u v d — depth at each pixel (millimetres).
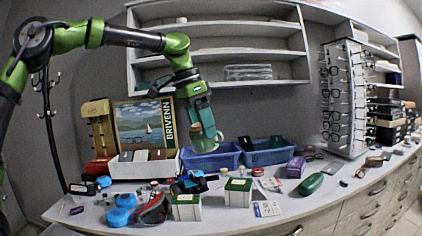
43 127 910
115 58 913
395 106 743
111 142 870
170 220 487
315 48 1005
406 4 1023
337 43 710
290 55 834
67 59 871
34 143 914
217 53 774
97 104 768
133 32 271
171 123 853
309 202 485
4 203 683
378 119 817
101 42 235
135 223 462
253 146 983
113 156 881
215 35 918
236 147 899
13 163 898
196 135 404
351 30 816
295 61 933
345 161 717
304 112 1056
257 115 1031
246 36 956
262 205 521
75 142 954
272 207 500
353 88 681
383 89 1115
